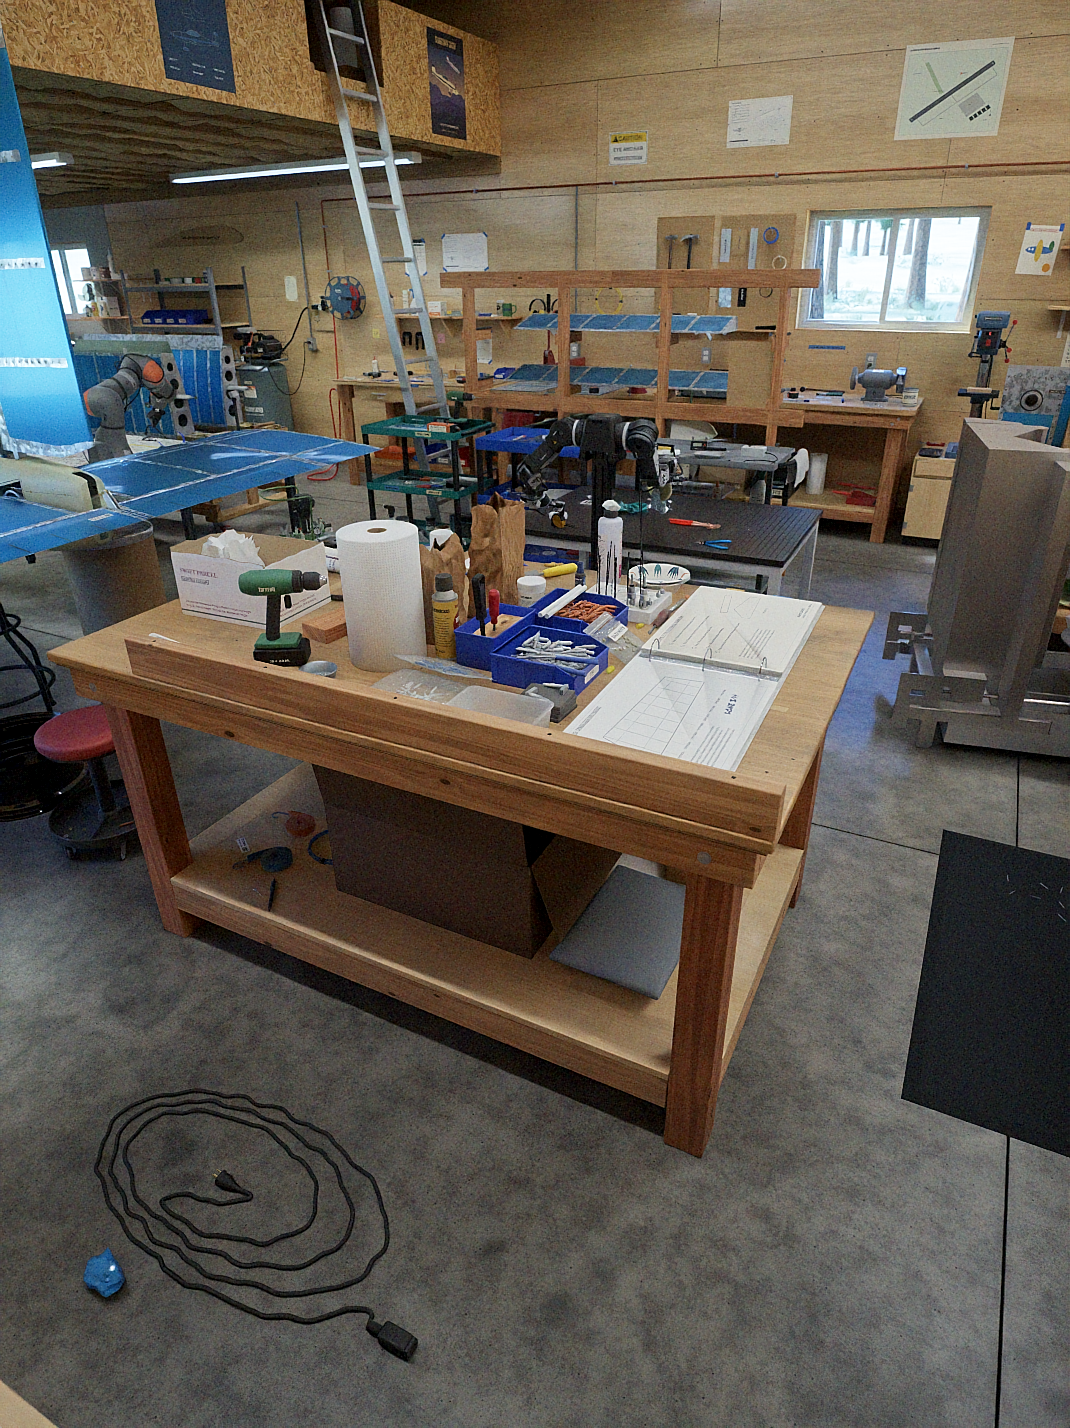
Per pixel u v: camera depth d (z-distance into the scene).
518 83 6.372
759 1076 2.048
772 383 4.554
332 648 2.089
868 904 2.594
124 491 2.856
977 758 3.347
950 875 2.693
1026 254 5.410
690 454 4.604
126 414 6.228
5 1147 1.896
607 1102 1.991
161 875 2.412
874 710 3.719
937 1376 1.476
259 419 8.165
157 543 6.166
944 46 5.167
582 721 1.712
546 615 2.053
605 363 6.953
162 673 1.916
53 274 2.405
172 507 2.745
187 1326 1.566
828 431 6.393
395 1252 1.687
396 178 5.370
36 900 2.657
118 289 8.982
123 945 2.475
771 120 5.741
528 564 2.656
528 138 6.504
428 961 2.101
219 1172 1.823
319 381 8.296
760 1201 1.771
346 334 7.945
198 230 8.203
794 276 4.297
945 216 5.607
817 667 1.955
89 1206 1.774
